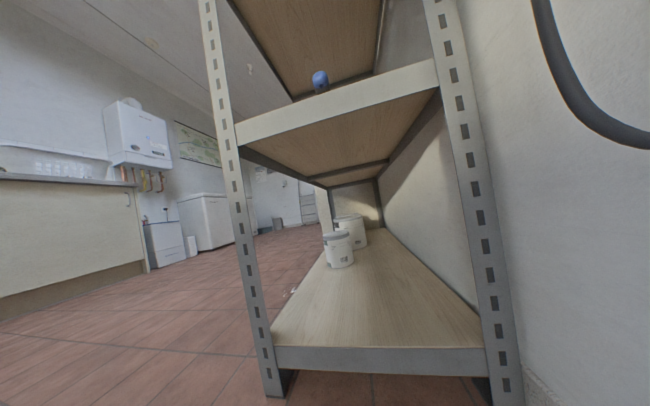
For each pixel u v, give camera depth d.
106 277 1.062
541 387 0.149
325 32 0.420
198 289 0.724
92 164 1.099
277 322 0.280
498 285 0.167
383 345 0.200
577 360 0.121
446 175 0.262
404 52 0.328
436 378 0.222
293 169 0.506
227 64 1.929
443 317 0.227
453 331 0.202
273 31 0.395
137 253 1.208
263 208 3.459
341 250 0.475
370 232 0.926
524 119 0.132
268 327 0.228
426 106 0.259
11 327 0.622
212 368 0.299
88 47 1.385
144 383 0.286
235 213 0.232
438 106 0.227
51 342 0.467
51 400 0.271
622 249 0.090
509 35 0.129
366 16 0.398
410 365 0.191
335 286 0.373
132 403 0.252
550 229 0.127
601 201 0.096
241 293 0.608
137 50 1.568
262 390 0.246
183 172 2.117
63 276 0.867
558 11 0.097
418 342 0.196
